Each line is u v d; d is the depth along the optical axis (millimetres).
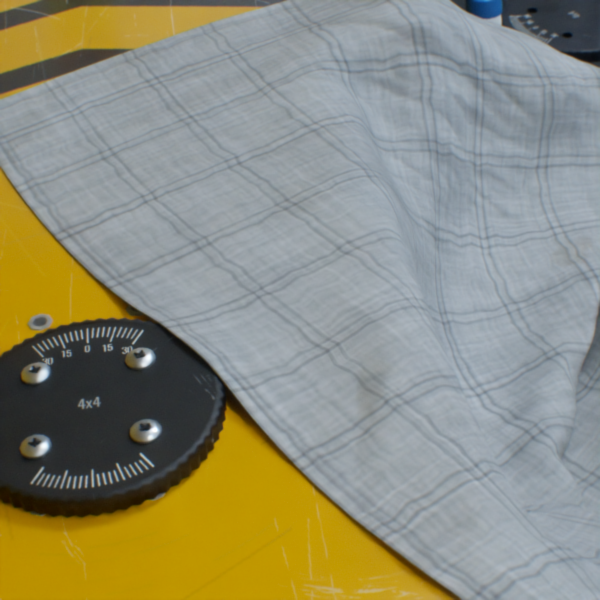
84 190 678
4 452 547
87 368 579
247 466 544
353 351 581
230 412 565
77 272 636
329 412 559
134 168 688
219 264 630
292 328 596
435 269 738
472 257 767
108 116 724
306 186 664
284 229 644
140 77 749
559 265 767
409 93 749
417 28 749
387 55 747
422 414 551
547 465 666
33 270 639
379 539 513
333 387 569
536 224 791
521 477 666
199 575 507
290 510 526
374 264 618
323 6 781
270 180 671
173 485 538
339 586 499
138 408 559
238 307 608
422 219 729
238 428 558
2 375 580
